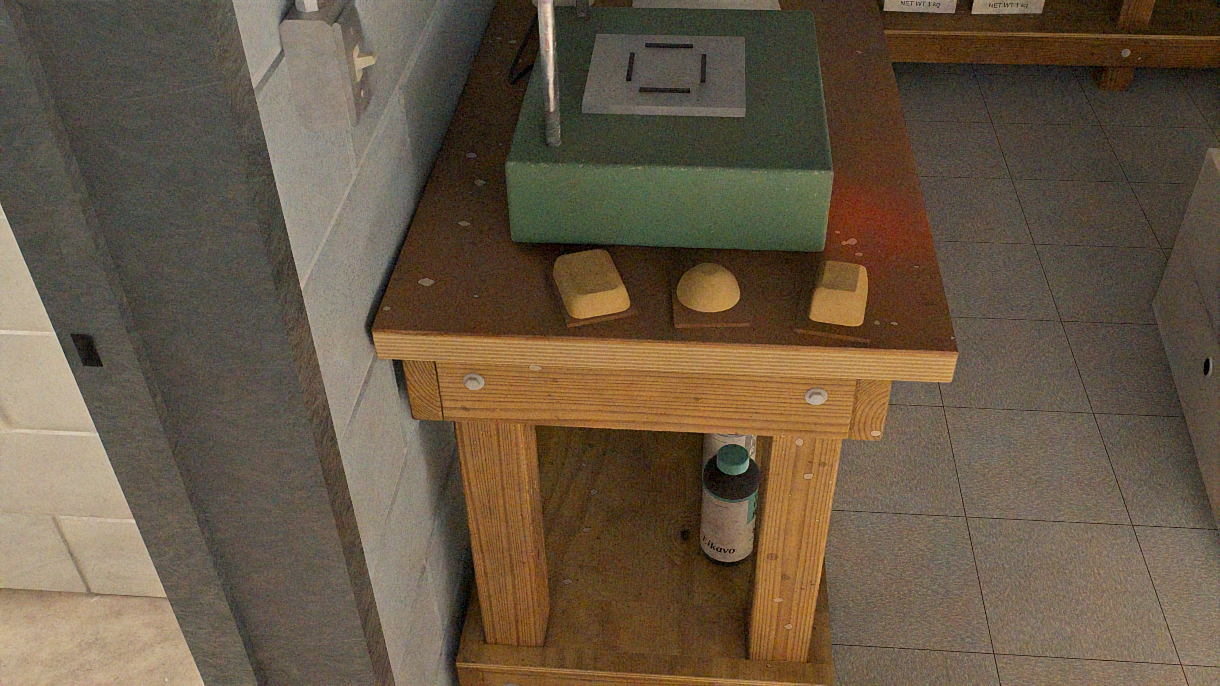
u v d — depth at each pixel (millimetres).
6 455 1838
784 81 1392
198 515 1140
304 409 1047
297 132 1013
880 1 3489
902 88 3475
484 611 1679
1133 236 2856
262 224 925
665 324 1227
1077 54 3334
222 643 1271
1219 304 2231
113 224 929
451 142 1532
